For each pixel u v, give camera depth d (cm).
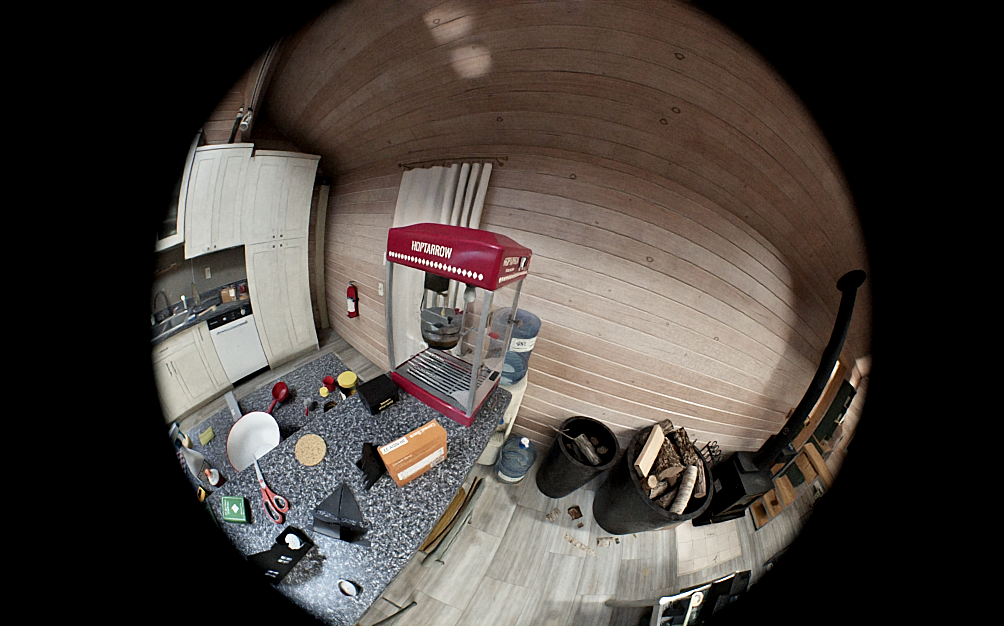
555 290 113.9
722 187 54.2
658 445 90.0
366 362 201.9
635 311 101.4
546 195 100.1
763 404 71.4
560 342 121.5
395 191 129.3
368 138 99.0
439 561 43.9
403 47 28.6
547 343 124.5
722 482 67.4
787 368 56.6
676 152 56.1
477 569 53.7
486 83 55.9
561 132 77.2
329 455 28.6
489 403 64.4
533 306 121.0
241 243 68.1
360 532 16.2
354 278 177.4
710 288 80.8
